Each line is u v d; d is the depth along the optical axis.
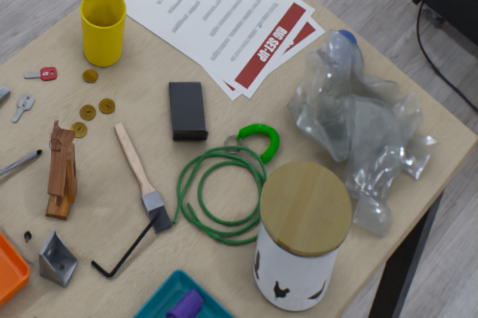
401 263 1.632
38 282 1.308
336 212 1.230
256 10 1.620
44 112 1.484
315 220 1.222
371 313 1.754
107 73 1.533
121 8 1.527
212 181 1.413
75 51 1.560
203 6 1.623
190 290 1.272
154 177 1.416
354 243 1.351
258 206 1.382
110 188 1.403
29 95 1.501
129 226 1.365
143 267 1.326
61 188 1.323
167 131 1.467
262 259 1.268
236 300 1.296
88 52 1.531
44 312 1.281
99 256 1.335
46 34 1.580
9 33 2.638
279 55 1.561
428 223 1.568
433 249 2.245
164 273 1.320
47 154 1.437
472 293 2.171
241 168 1.428
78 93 1.508
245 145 1.453
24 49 1.560
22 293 1.297
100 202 1.388
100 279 1.313
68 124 1.471
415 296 2.169
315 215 1.227
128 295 1.299
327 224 1.219
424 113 1.495
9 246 1.316
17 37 2.630
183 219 1.373
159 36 1.580
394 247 1.362
